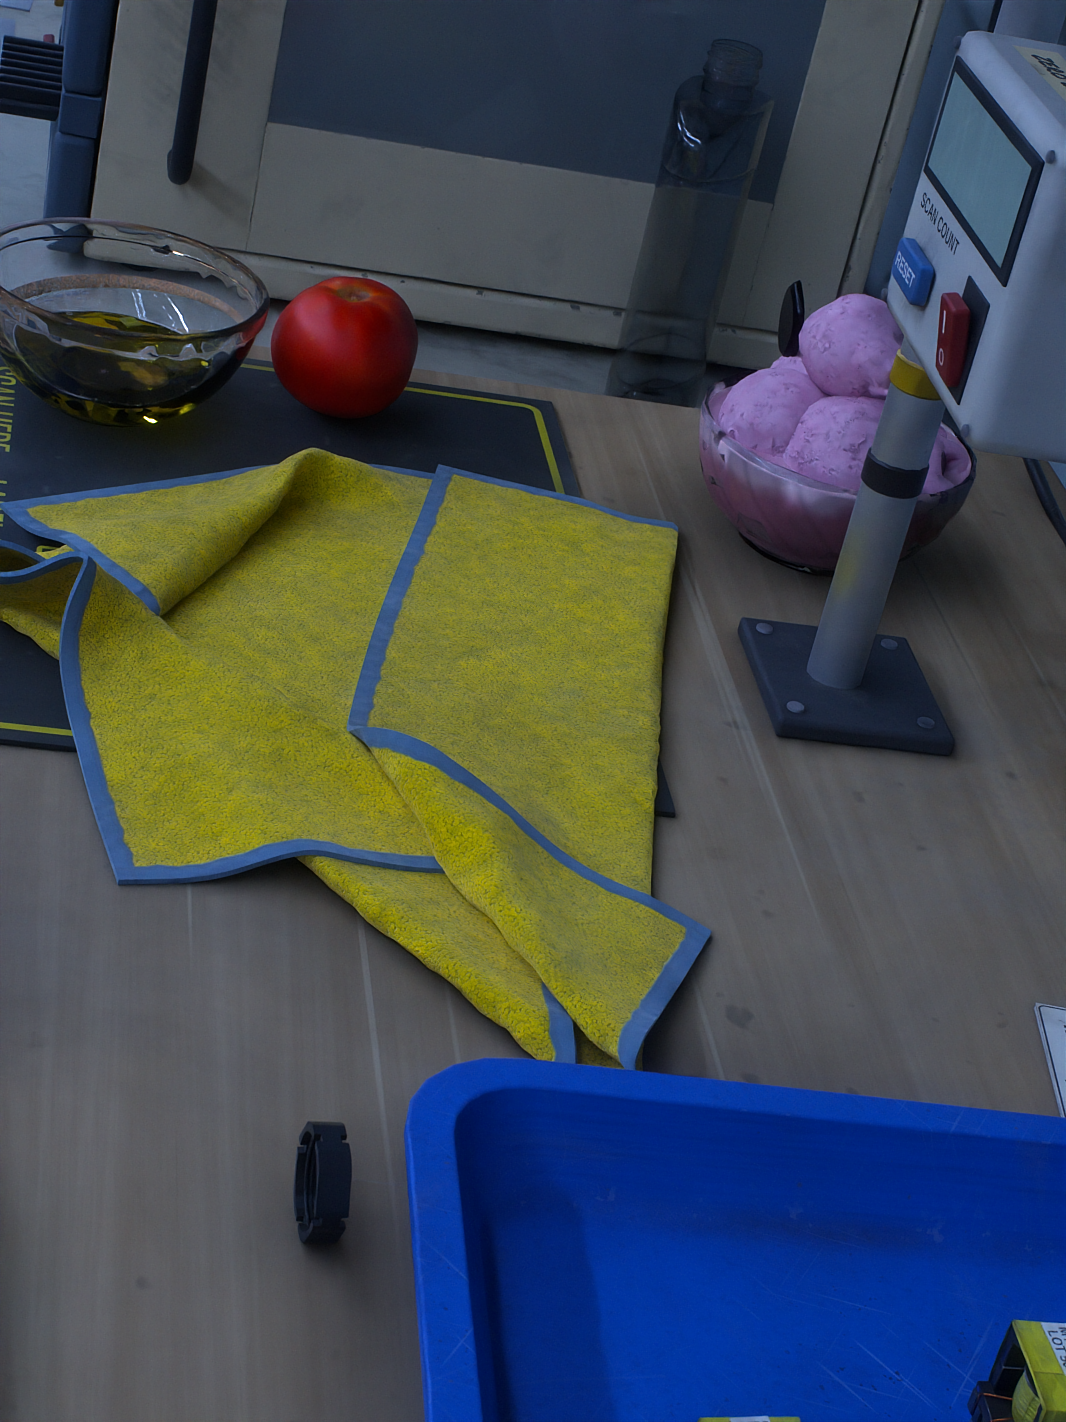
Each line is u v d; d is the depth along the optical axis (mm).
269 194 1358
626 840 927
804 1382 719
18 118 1560
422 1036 816
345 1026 813
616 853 919
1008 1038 882
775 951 897
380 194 1366
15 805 875
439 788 891
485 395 1230
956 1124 781
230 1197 737
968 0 1562
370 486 1108
